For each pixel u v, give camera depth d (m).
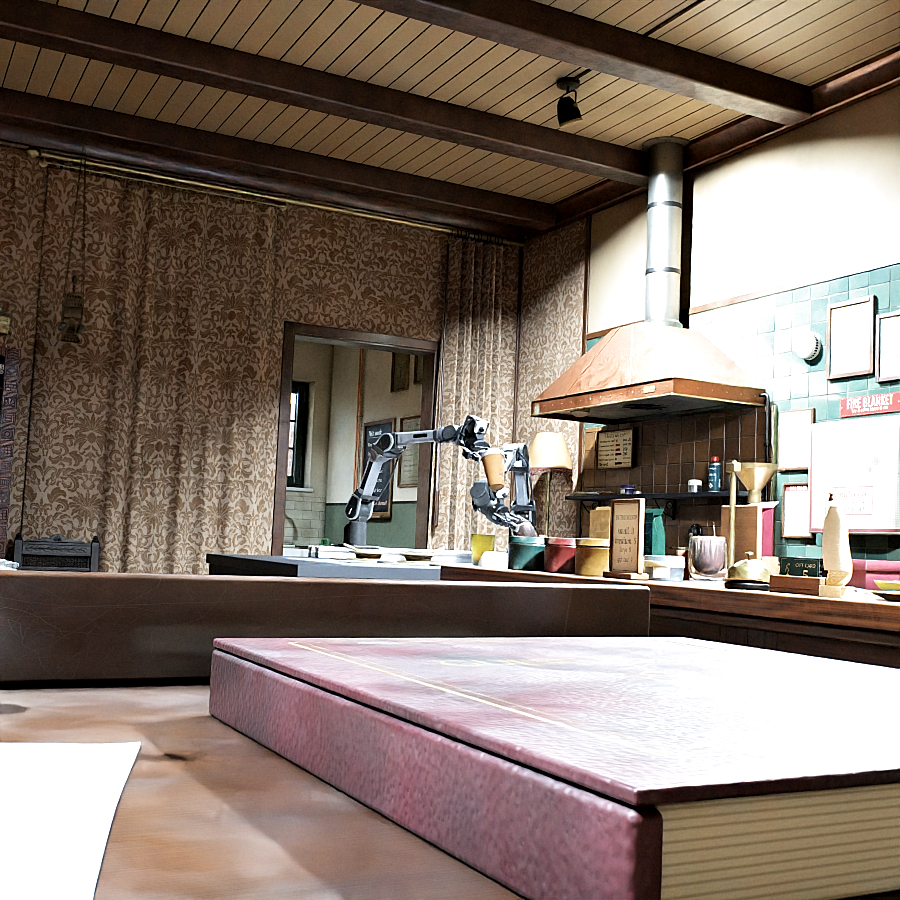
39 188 5.508
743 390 4.779
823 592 1.803
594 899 0.180
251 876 0.207
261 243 5.974
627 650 0.408
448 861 0.222
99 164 5.563
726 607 1.933
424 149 5.568
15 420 5.093
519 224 6.374
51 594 0.440
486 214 6.207
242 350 5.888
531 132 5.159
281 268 6.076
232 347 5.879
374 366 8.728
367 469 3.929
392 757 0.251
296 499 9.322
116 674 0.450
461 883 0.208
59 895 0.190
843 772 0.195
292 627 0.485
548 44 4.068
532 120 5.128
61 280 5.492
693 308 5.302
